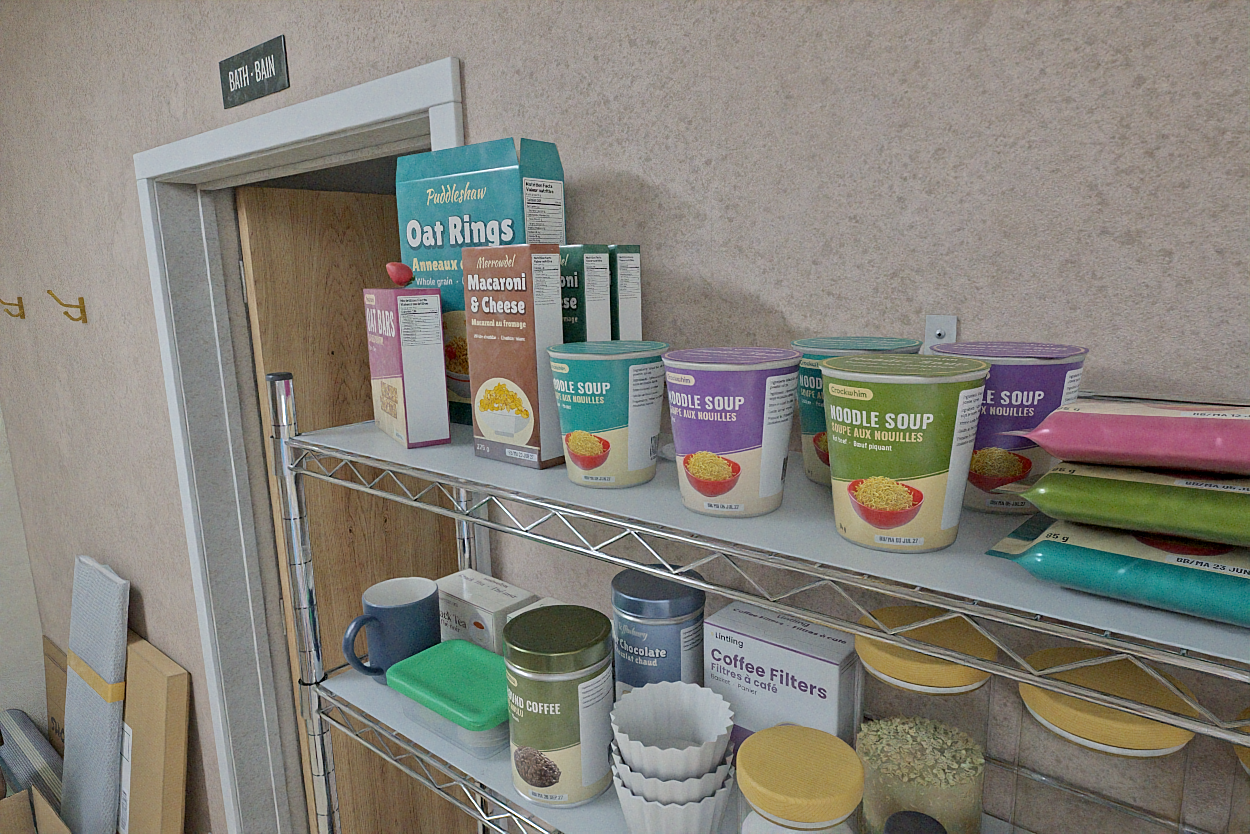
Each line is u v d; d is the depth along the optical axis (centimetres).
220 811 191.3
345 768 197.5
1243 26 47.8
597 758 65.8
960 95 58.6
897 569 41.9
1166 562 34.9
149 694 190.8
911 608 61.1
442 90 93.8
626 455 58.1
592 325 68.2
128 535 202.2
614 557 52.7
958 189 59.8
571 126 83.6
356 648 196.2
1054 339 57.3
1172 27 50.0
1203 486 34.0
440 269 83.1
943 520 43.7
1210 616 33.4
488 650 81.9
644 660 71.0
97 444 206.4
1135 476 36.0
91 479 214.9
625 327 71.7
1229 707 54.0
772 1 66.9
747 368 48.1
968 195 59.4
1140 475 36.0
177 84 142.0
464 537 101.1
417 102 97.2
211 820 196.7
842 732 62.7
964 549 44.5
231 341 168.8
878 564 42.7
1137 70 51.5
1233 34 48.2
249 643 179.9
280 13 116.4
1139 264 53.2
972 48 57.6
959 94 58.7
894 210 63.2
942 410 41.5
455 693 74.2
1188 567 34.3
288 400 80.7
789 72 67.0
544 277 62.7
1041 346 51.9
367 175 201.7
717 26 70.6
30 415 245.2
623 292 71.0
